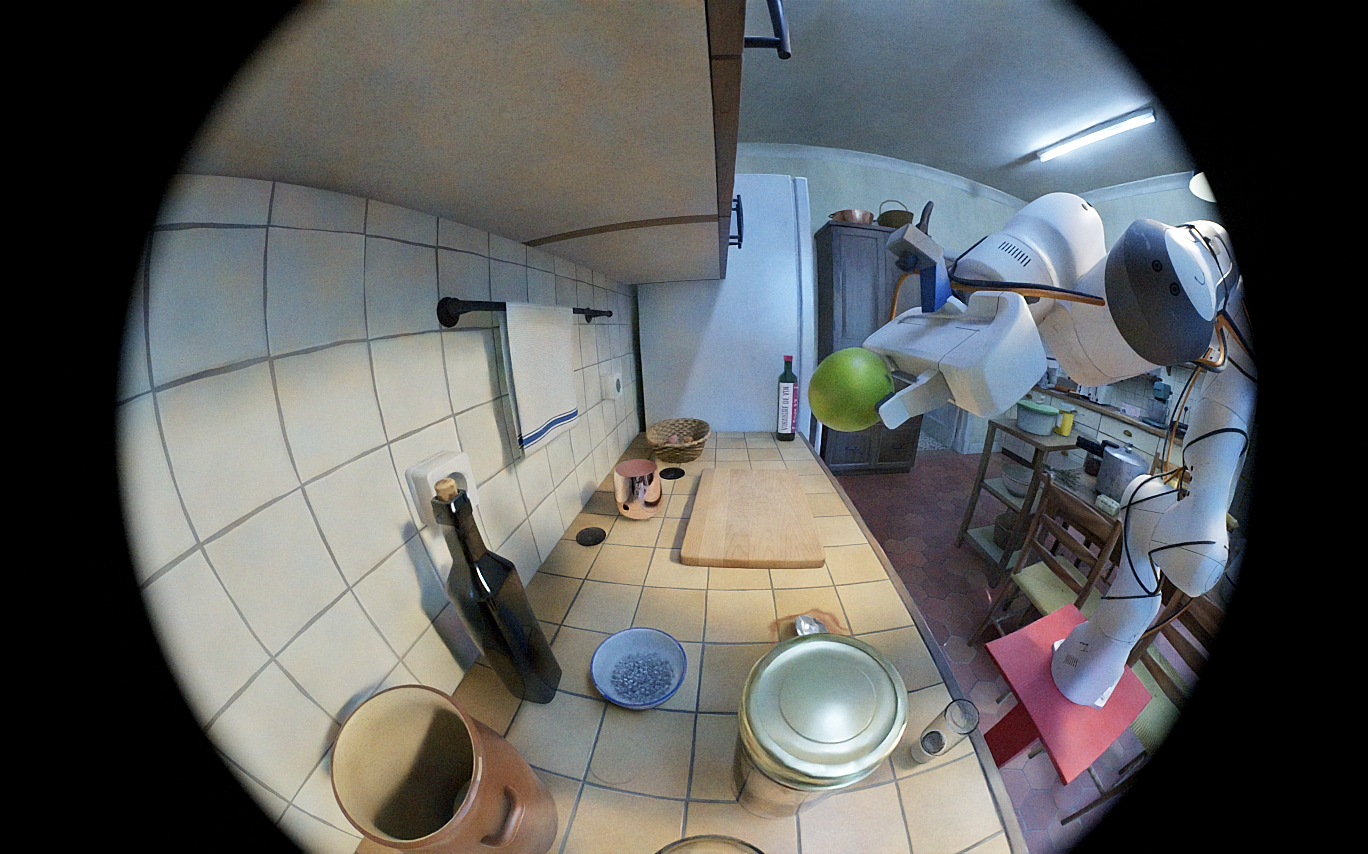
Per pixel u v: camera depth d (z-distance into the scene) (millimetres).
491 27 61
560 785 173
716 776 193
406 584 230
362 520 193
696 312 1102
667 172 271
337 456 173
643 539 594
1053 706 177
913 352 194
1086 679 154
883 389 203
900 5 472
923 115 1301
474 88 101
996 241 156
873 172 2198
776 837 124
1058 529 579
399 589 220
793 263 1013
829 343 2432
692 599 442
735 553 511
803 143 2115
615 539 594
